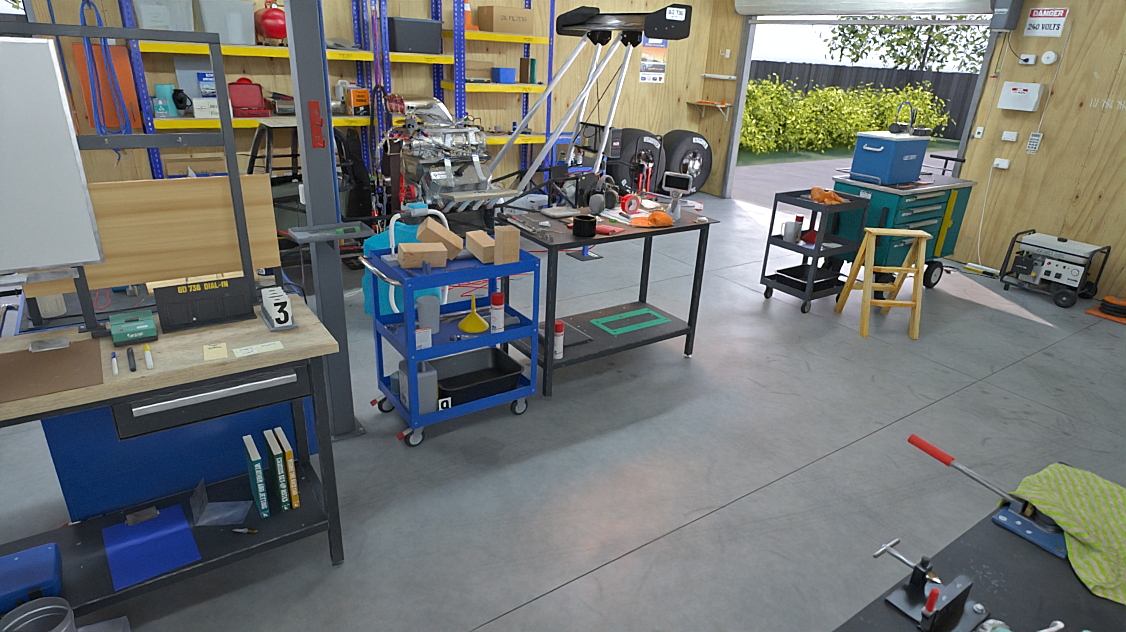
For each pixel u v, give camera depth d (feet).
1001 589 3.873
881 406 12.166
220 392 6.146
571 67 25.052
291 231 8.606
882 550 3.948
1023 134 19.503
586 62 25.361
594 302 16.365
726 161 28.778
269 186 7.538
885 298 17.352
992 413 12.155
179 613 7.003
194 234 7.261
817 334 15.238
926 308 17.328
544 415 11.197
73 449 7.228
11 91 5.629
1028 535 4.303
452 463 9.773
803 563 8.230
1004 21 18.618
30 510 8.338
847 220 17.317
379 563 7.830
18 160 5.811
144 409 5.812
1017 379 13.580
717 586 7.791
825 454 10.562
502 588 7.576
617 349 12.288
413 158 16.231
